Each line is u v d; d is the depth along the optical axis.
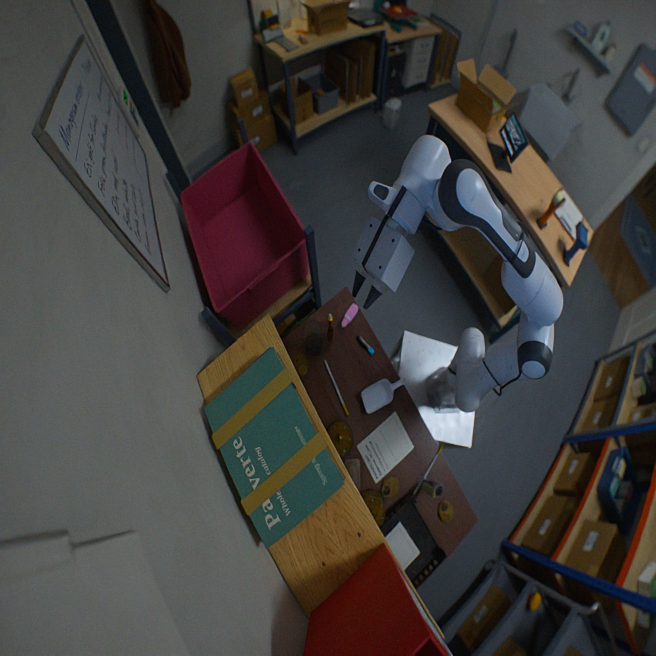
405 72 2.482
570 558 0.834
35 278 0.166
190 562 0.251
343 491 0.523
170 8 1.192
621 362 1.378
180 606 0.191
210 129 2.192
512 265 0.434
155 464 0.289
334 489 0.467
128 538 0.167
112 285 0.349
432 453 0.924
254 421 0.506
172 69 1.461
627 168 1.336
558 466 1.411
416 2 2.313
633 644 0.343
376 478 0.903
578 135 1.711
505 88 1.173
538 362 0.504
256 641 0.262
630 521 0.764
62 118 0.253
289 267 1.068
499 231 0.411
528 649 0.761
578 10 1.082
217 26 1.534
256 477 0.473
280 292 1.164
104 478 0.186
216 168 1.169
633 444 0.937
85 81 0.366
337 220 2.149
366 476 0.908
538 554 1.010
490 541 1.390
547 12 1.346
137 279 0.463
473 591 1.289
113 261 0.375
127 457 0.238
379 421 0.967
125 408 0.275
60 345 0.186
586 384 1.675
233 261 1.256
